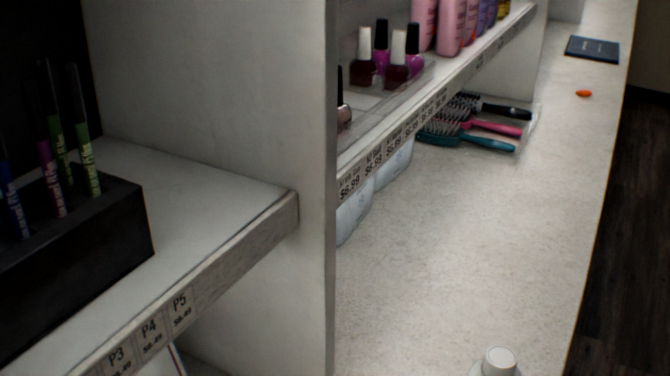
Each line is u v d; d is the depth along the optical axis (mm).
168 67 443
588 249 816
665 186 2788
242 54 403
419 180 989
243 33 394
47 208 307
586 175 1019
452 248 815
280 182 440
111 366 288
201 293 349
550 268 775
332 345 516
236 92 421
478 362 484
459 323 679
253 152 439
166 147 485
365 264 779
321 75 379
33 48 426
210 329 578
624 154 3106
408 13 1061
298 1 362
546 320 683
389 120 606
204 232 382
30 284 273
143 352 310
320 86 383
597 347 1808
